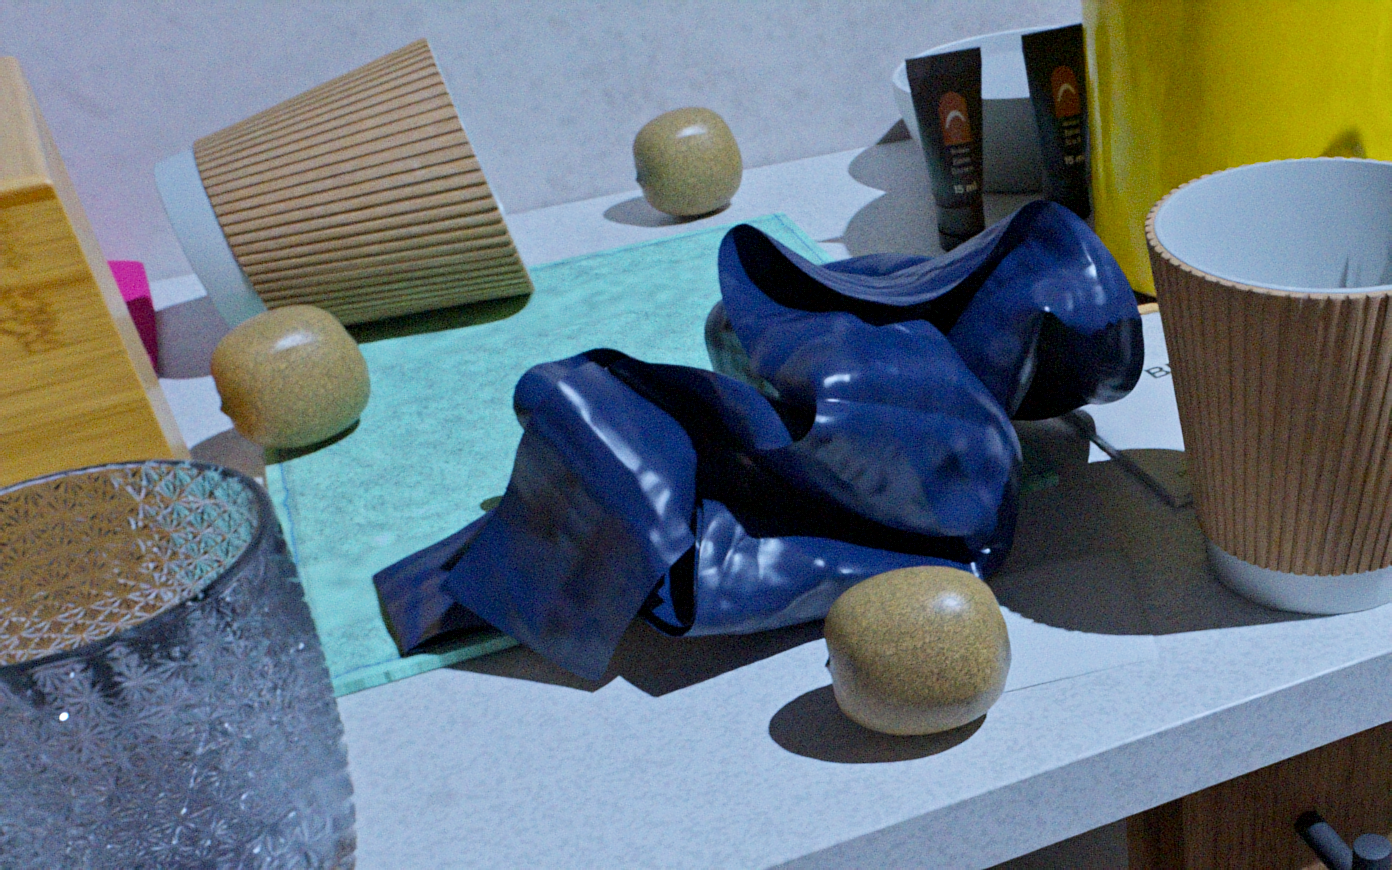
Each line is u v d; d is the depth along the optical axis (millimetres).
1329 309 421
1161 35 612
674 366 485
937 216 721
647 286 698
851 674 431
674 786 440
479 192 626
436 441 590
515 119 762
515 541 469
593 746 454
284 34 702
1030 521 545
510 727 462
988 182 781
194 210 608
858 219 764
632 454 454
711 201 761
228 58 697
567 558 465
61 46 668
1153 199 651
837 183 803
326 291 633
